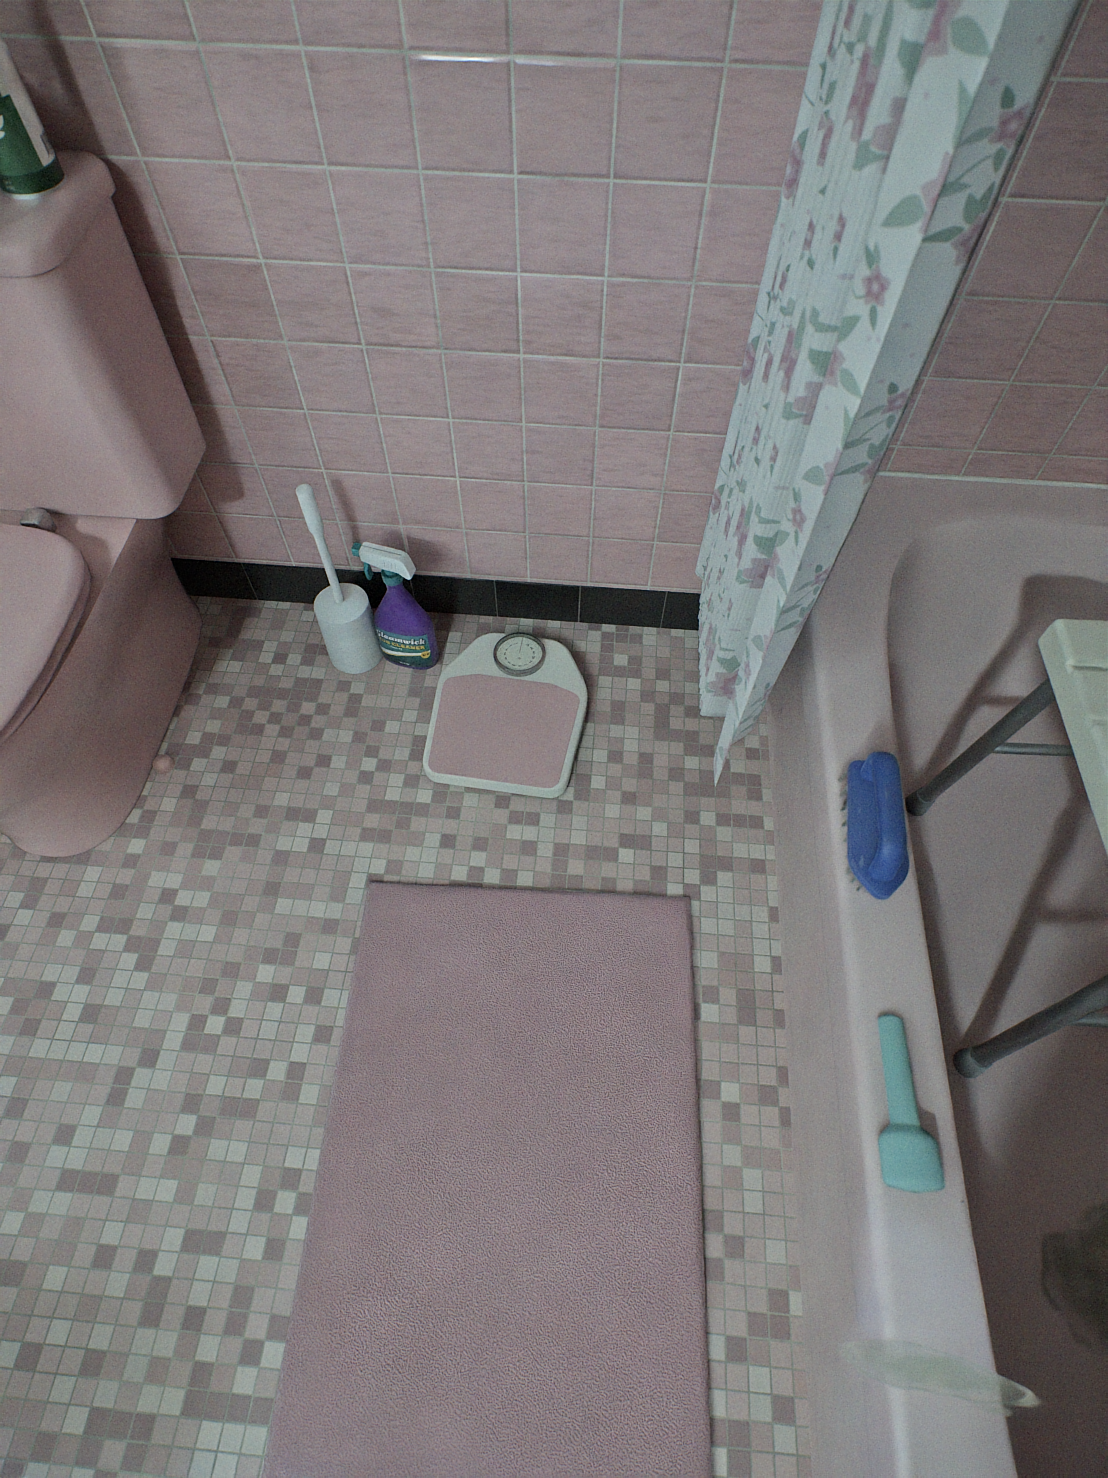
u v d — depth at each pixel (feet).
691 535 4.424
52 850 4.174
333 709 4.759
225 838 4.326
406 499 4.380
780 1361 3.175
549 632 5.066
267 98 2.865
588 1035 3.791
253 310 3.541
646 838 4.337
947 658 4.379
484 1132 3.575
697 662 4.950
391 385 3.797
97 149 3.051
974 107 1.831
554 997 3.881
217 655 4.961
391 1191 3.455
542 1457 3.008
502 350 3.600
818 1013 3.213
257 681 4.861
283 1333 3.214
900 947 2.744
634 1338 3.195
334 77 2.796
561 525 4.443
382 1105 3.626
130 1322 3.230
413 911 4.087
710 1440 3.025
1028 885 3.965
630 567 4.670
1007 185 2.898
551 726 4.512
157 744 4.568
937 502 3.868
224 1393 3.116
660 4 2.560
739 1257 3.353
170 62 2.800
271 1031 3.812
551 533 4.500
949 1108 2.495
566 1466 2.995
